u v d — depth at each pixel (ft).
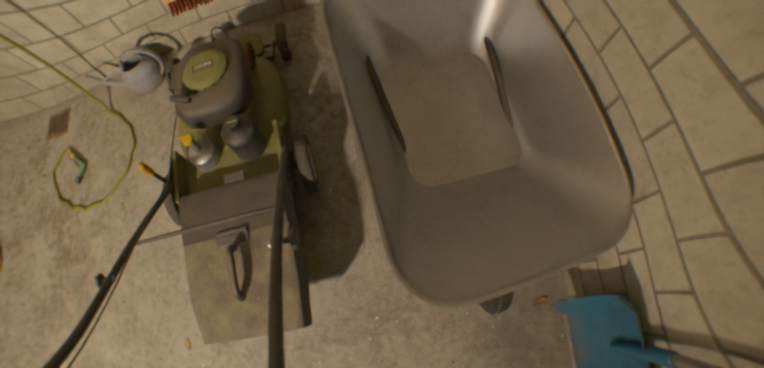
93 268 3.922
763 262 1.481
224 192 3.386
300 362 3.690
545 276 2.116
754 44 1.324
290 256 3.155
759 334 1.580
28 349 3.590
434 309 3.854
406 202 2.820
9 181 4.285
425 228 2.661
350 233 4.088
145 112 4.556
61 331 3.660
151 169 2.989
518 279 2.133
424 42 3.403
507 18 3.097
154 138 4.435
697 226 1.779
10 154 4.423
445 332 3.781
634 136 2.270
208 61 3.321
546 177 2.915
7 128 4.565
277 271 1.802
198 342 3.720
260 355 3.703
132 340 3.678
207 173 3.756
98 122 4.544
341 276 3.958
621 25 2.009
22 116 4.627
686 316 1.958
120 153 4.385
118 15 3.680
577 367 3.111
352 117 2.416
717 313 1.743
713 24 1.432
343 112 4.495
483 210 2.768
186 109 3.288
